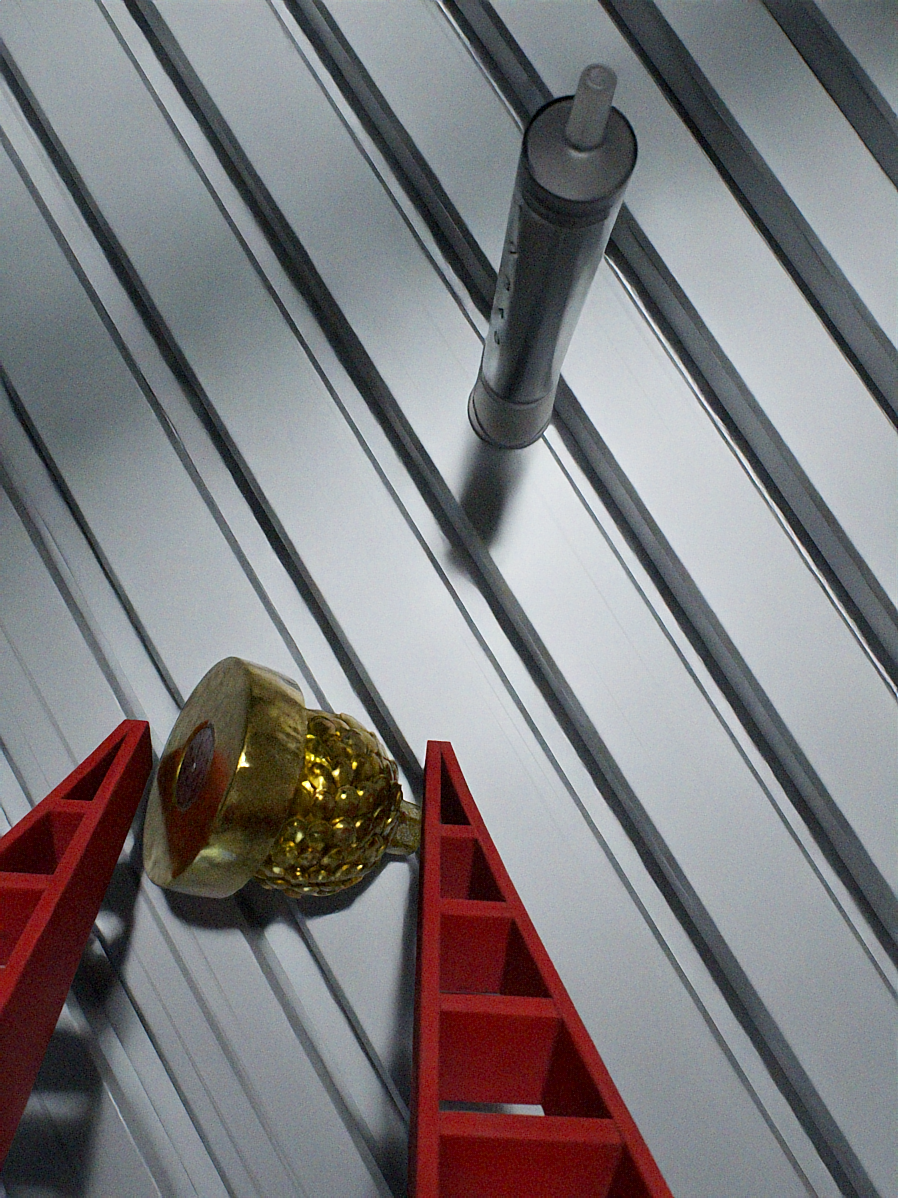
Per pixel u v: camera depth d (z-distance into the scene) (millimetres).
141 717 184
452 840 144
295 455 190
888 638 195
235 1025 170
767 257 202
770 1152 170
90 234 209
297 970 184
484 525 189
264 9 208
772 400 196
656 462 193
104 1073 168
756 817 181
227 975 172
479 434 191
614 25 211
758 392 197
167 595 184
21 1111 117
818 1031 174
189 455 201
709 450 194
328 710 182
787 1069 179
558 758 193
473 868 146
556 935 175
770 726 188
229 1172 166
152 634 182
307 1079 169
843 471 194
